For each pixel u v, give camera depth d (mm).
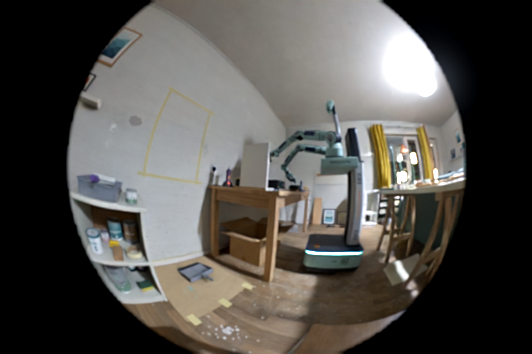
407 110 1311
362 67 1047
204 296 404
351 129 965
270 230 781
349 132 979
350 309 231
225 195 1053
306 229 2130
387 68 793
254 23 746
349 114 2309
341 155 893
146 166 607
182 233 816
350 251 677
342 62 1116
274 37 954
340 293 424
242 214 1609
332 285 544
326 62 1211
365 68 1037
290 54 1206
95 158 195
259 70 1546
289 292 551
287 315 324
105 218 213
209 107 1150
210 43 948
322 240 1002
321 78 1545
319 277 689
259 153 1007
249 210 1761
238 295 497
